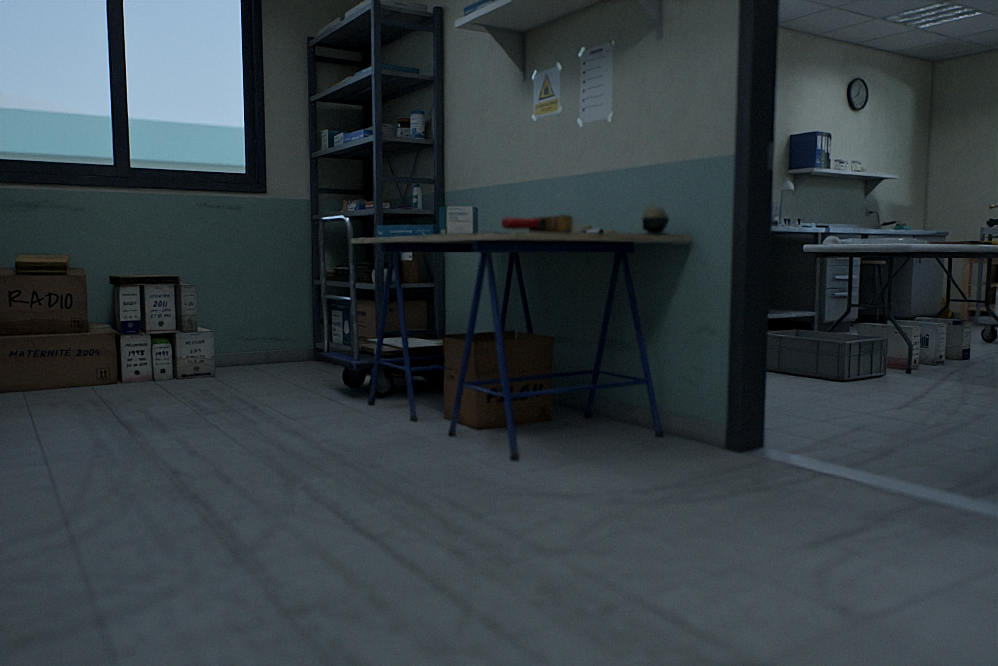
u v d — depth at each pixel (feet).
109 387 13.745
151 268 15.384
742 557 6.078
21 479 8.144
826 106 25.463
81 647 4.677
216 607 5.211
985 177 27.050
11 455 9.109
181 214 15.586
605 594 5.414
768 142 9.077
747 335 9.166
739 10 8.924
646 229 9.735
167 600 5.313
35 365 13.378
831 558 6.058
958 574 5.757
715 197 9.402
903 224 25.418
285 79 16.422
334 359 12.899
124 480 8.114
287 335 16.896
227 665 4.474
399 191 16.233
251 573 5.776
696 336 9.768
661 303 10.239
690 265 9.788
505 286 12.663
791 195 24.943
